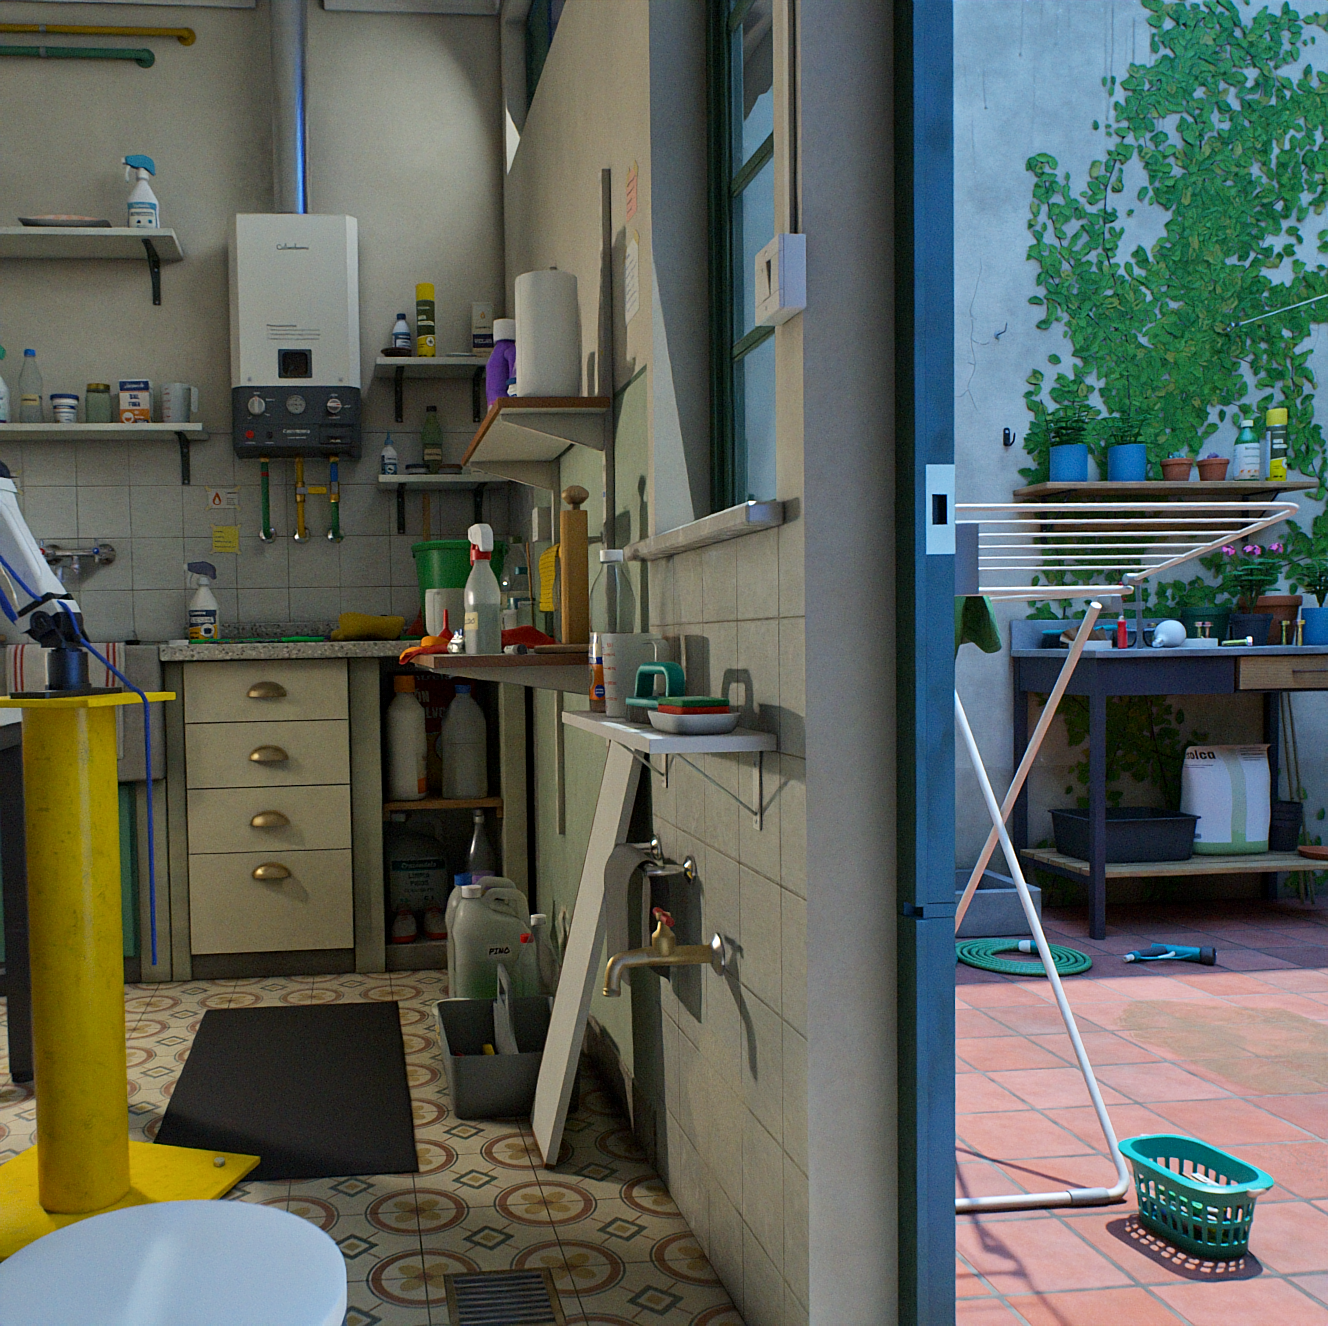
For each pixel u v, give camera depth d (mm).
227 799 3215
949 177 1272
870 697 1324
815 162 1293
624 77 2084
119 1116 1922
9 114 3535
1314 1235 1778
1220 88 3892
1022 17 3818
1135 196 3879
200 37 3578
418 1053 2638
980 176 3827
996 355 3857
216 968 3256
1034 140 3839
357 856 3270
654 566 1955
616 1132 2195
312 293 3415
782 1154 1422
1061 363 3879
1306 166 3929
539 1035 2624
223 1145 2161
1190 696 3970
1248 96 3902
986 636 2000
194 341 3613
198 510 3636
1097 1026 2737
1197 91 3885
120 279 3585
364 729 3258
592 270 2388
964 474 3863
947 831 1302
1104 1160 2043
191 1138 2194
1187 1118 2212
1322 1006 2853
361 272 3653
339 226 3414
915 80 1252
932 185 1270
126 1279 853
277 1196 1964
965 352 3846
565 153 2647
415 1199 1945
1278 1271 1680
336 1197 1957
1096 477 3907
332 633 3437
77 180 3561
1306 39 3913
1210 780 3700
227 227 3416
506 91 3573
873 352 1308
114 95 3561
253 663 3206
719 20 1892
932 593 1289
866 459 1312
